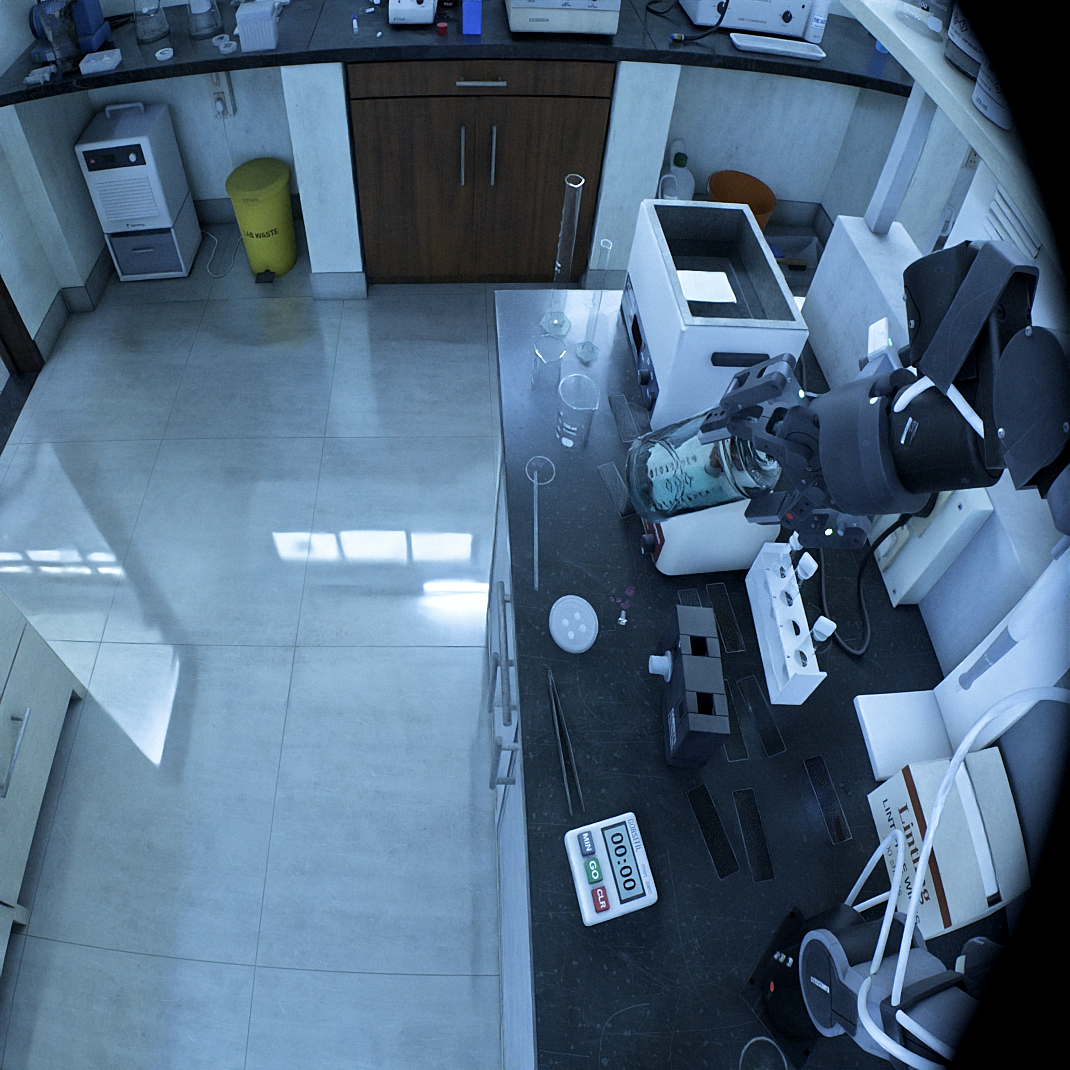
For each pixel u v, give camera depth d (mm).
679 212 862
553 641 681
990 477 296
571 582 719
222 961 1266
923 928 482
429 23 1836
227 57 1788
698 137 2436
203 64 1796
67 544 1839
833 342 863
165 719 1550
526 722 635
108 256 2534
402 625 1675
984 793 498
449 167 2072
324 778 1469
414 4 1809
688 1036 486
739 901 539
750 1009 490
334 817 1422
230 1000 1227
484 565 1768
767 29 1843
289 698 1575
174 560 1801
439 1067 1163
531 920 542
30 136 1972
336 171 2074
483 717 1538
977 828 475
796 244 2547
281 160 2549
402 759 1489
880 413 339
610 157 2020
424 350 2249
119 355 2288
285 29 1890
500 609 814
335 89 1888
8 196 2021
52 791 1451
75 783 1463
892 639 667
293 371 2207
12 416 2142
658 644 662
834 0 2018
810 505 431
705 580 716
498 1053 1174
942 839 482
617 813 586
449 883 1345
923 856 319
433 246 2276
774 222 2660
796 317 725
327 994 1235
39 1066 1139
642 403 866
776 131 2391
